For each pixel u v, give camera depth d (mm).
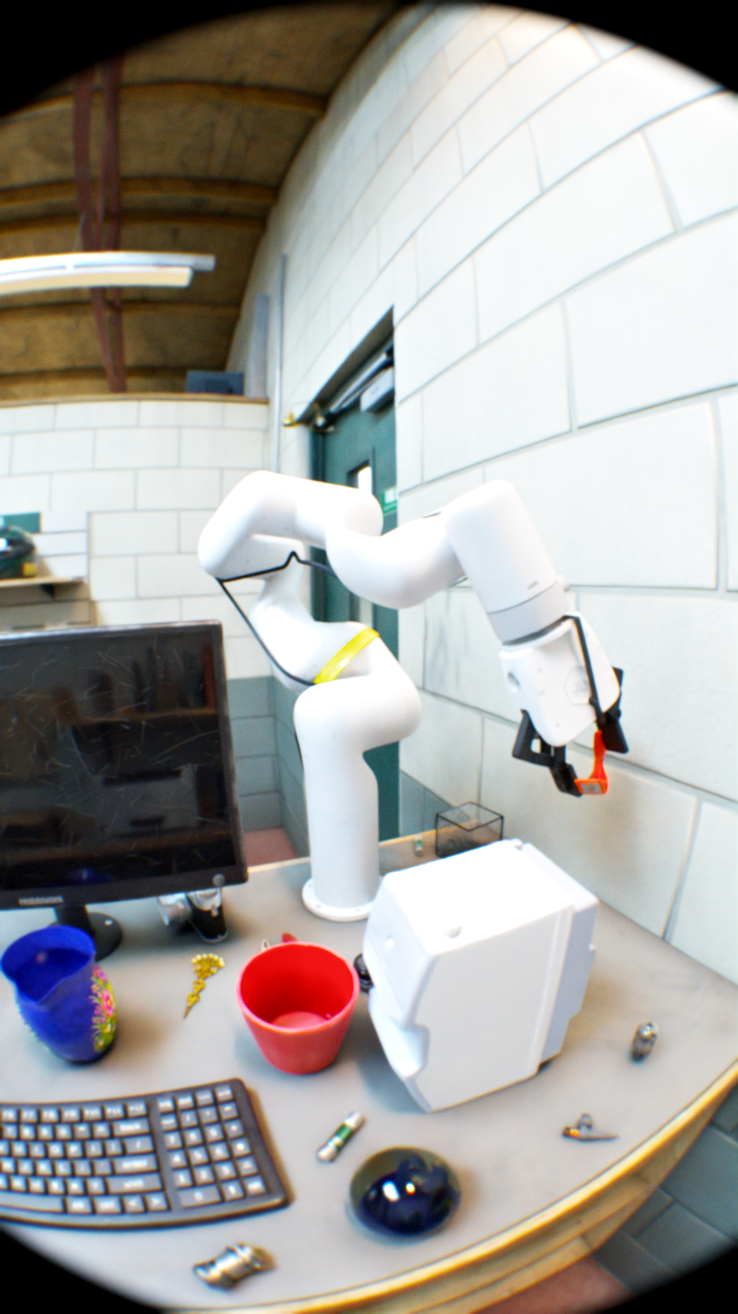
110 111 1030
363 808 618
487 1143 290
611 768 623
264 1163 260
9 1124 226
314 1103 337
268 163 1967
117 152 1418
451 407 897
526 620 422
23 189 1576
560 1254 494
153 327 3574
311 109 1390
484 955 306
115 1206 185
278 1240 196
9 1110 237
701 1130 402
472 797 950
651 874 558
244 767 2702
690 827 507
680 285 413
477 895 347
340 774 598
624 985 460
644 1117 285
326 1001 430
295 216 1900
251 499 587
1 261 2180
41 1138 223
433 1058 313
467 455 868
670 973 464
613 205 453
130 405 2165
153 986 468
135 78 930
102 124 1241
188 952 536
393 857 789
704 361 419
